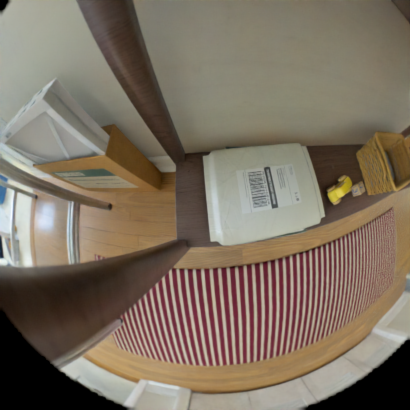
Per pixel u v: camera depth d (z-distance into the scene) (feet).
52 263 1.159
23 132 0.417
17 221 1.272
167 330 1.010
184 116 1.078
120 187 1.564
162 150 1.544
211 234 0.989
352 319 0.742
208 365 0.694
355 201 1.087
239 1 0.373
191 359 0.755
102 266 0.241
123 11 0.231
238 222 0.986
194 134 1.319
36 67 0.311
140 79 0.478
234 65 0.702
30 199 1.600
